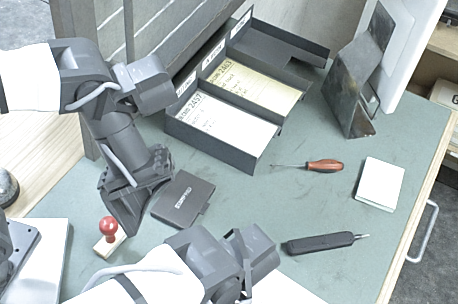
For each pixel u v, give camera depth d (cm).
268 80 120.7
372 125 119.3
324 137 115.8
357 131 117.4
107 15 86.7
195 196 101.4
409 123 120.7
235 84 118.9
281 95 118.0
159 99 69.4
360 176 110.1
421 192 109.0
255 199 104.3
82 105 62.9
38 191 100.9
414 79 216.7
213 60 119.0
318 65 125.4
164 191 101.5
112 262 93.4
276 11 184.4
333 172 110.1
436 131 120.0
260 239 61.6
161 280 49.8
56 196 100.6
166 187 102.1
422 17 92.2
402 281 202.6
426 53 206.5
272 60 125.1
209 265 52.9
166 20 106.1
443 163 239.6
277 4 181.8
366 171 109.1
